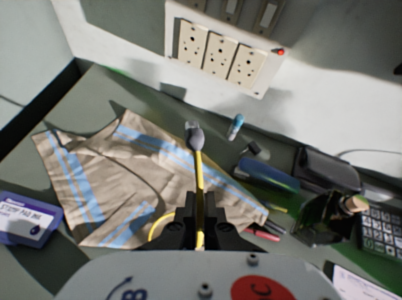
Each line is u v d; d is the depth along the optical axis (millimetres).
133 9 481
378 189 571
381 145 533
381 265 521
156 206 500
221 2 348
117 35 548
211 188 534
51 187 489
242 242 120
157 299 77
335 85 455
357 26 372
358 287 490
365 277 505
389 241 529
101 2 498
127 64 610
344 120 511
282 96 514
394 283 510
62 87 662
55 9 560
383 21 359
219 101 593
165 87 625
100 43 588
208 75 458
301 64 444
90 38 588
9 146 583
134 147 544
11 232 434
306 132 575
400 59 390
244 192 525
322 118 526
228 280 85
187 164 547
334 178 509
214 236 133
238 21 359
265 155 598
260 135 623
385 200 568
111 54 603
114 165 526
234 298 77
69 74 668
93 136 545
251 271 90
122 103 602
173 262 95
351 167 559
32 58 547
